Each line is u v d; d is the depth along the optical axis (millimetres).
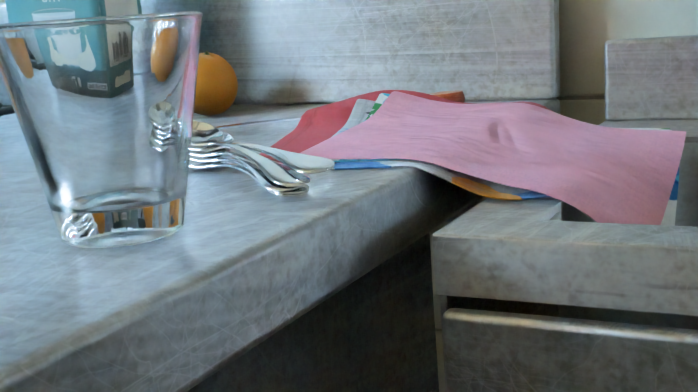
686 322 465
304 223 434
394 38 814
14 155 690
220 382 465
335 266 456
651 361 431
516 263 461
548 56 761
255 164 509
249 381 487
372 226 489
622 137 674
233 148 533
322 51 846
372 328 608
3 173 619
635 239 442
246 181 535
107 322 322
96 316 325
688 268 427
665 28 757
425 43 803
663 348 427
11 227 466
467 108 720
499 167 556
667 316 468
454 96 760
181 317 353
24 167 636
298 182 483
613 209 540
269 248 405
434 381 699
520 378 459
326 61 846
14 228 464
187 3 896
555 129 669
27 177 598
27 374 291
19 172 618
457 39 790
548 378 453
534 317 455
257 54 875
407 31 808
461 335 468
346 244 465
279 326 414
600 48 781
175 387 352
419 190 539
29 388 291
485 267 468
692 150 681
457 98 761
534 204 521
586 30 783
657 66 750
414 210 534
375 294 611
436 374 702
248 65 881
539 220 488
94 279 369
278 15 857
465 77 794
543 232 465
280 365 513
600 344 439
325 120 716
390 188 507
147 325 337
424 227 547
